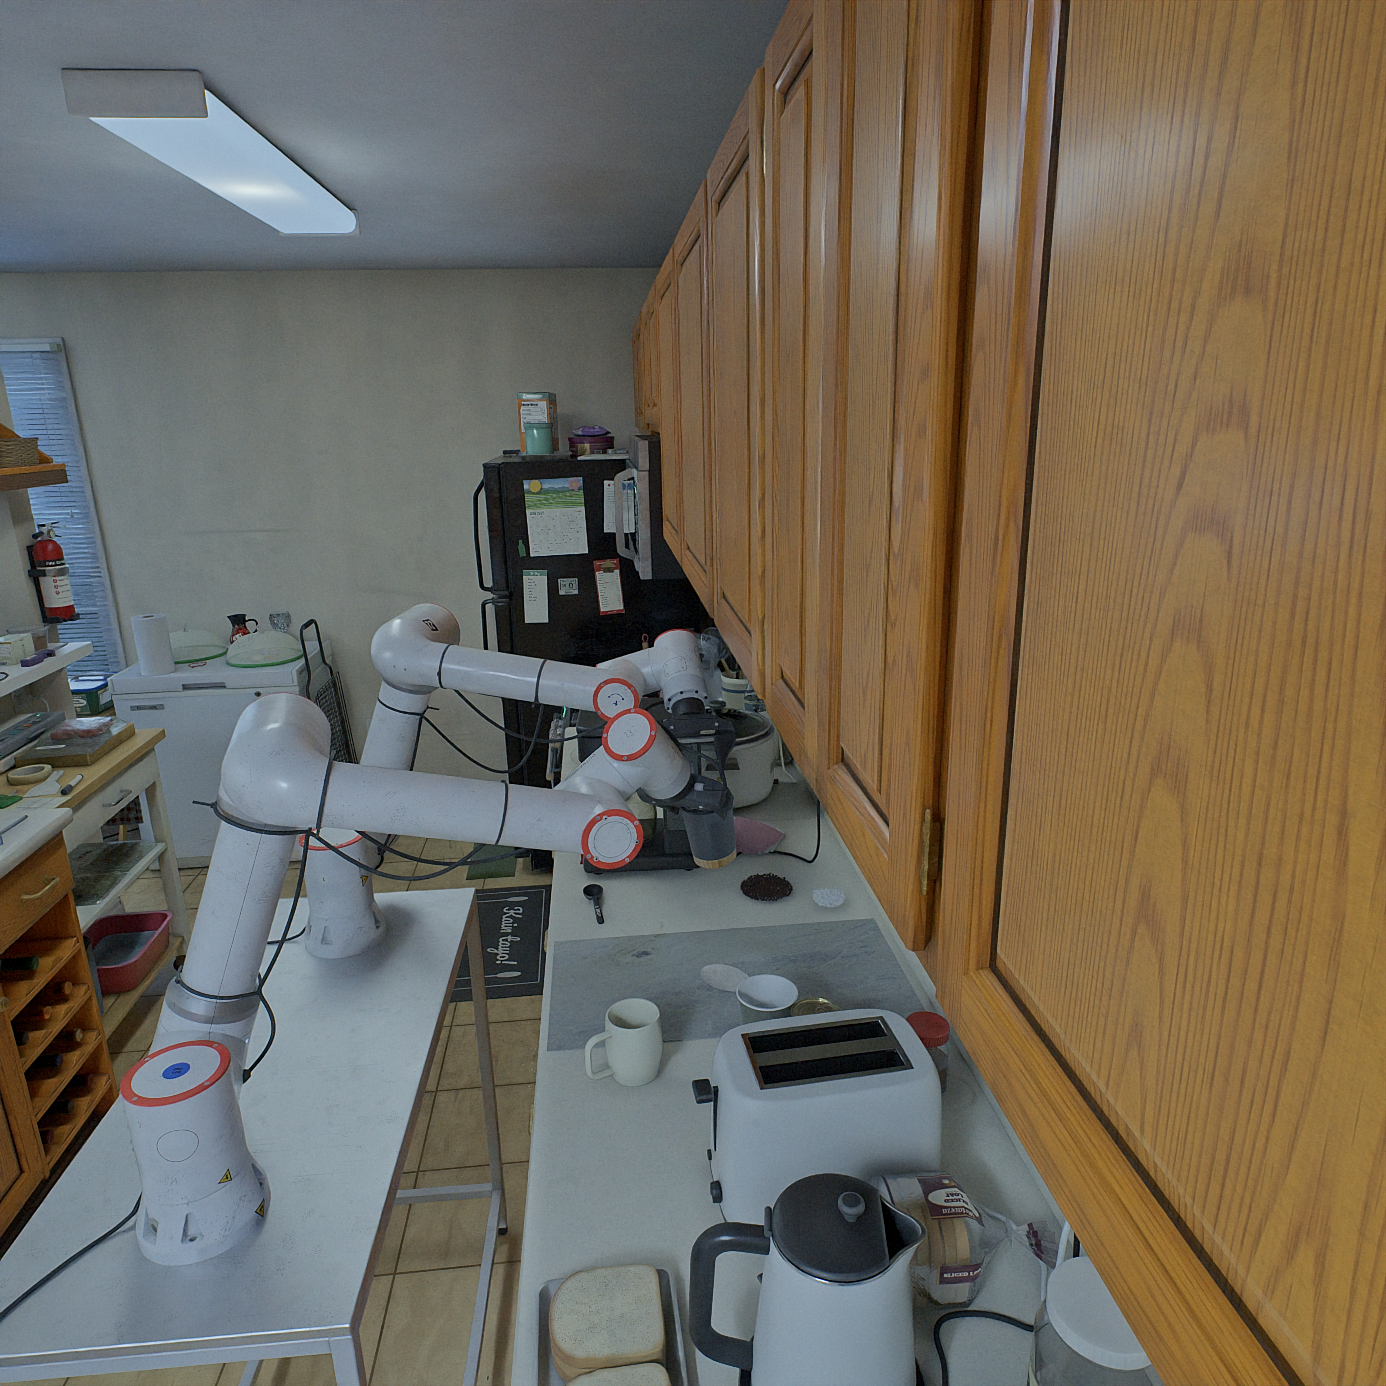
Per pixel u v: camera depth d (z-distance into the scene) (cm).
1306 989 27.1
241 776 107.3
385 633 166.6
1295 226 26.1
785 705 103.4
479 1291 195.4
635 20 154.4
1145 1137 35.9
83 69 169.9
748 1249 87.1
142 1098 109.3
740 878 198.0
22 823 233.3
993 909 51.5
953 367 54.0
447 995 166.7
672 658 170.9
